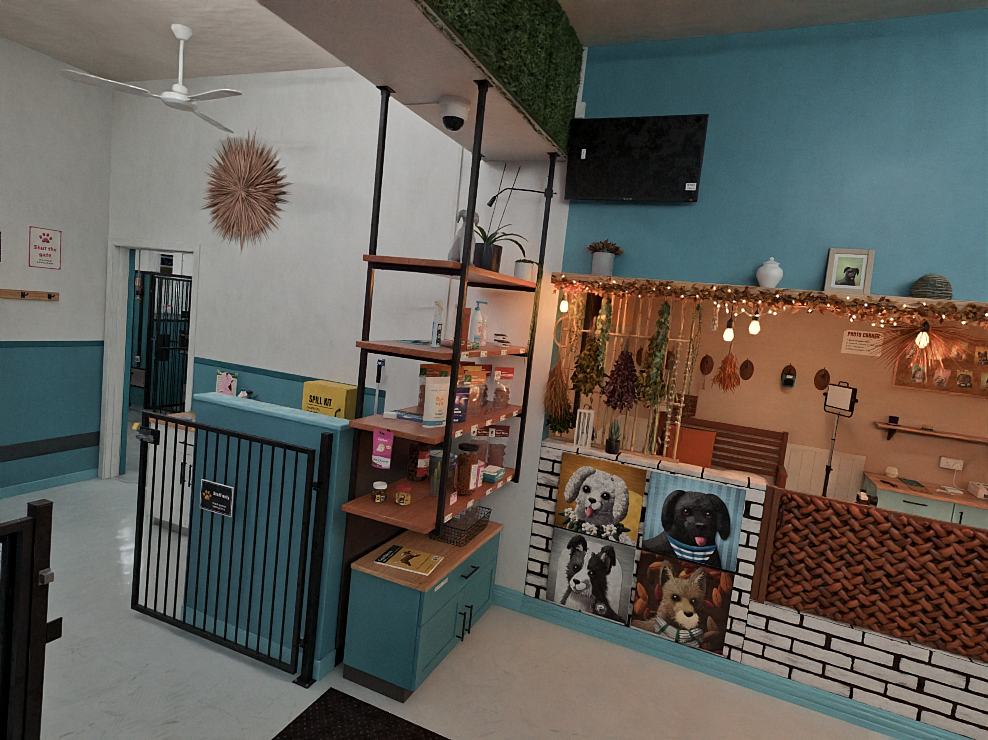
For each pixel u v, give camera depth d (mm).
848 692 2901
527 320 3475
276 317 4254
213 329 4511
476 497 2896
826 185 2831
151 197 4710
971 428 4883
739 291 2851
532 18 2589
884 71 2722
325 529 2697
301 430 2727
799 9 2700
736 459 5562
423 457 3009
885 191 2739
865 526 2842
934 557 2734
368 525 2971
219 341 4491
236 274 4389
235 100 4308
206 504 2857
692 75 3048
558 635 3356
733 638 3098
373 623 2704
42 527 1558
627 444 6013
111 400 5067
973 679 2701
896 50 2701
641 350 5809
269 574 2847
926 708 2781
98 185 4813
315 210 4067
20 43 4205
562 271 3375
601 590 3348
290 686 2699
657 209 3148
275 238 4222
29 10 3636
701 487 3102
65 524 4146
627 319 5127
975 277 2624
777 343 5419
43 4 3527
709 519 3094
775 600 3020
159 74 4488
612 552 3312
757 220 2957
